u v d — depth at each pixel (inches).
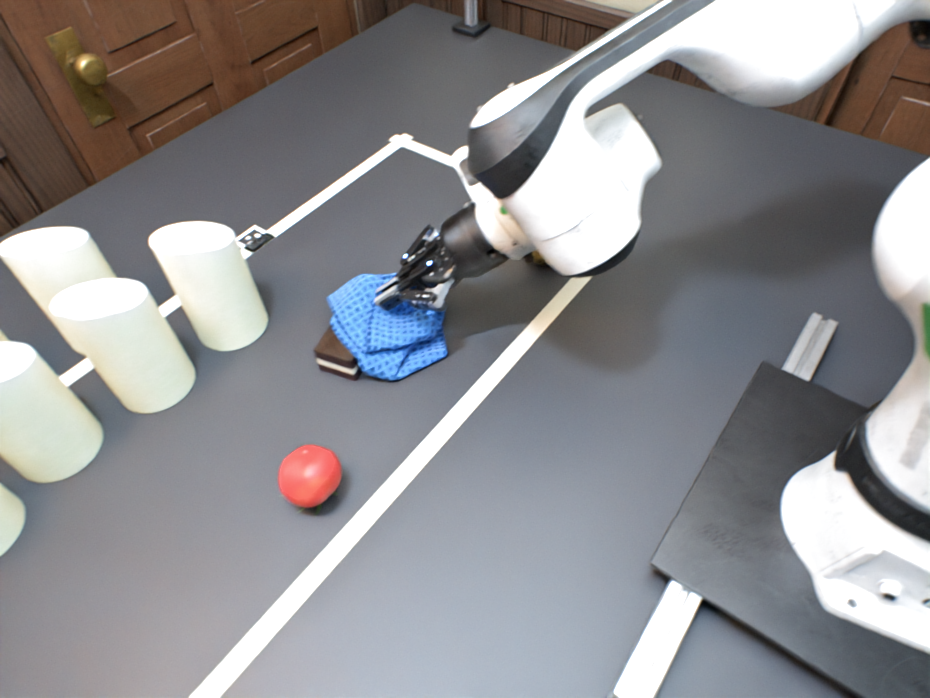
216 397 30.01
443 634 23.04
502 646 22.73
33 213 44.11
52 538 25.78
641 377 30.10
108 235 37.70
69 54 41.87
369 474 27.22
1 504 25.04
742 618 21.77
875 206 37.54
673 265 34.85
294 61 57.22
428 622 23.32
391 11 62.14
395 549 25.09
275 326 32.77
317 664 22.52
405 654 22.65
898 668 20.69
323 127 44.53
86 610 23.93
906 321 31.87
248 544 25.39
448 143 42.89
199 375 30.87
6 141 40.55
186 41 48.08
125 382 27.65
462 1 56.61
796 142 41.87
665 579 24.08
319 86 48.13
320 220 38.09
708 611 23.31
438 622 23.31
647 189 39.16
